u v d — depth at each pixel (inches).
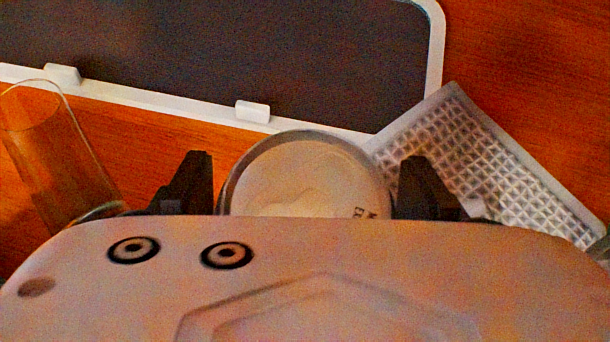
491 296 2.83
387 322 2.64
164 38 15.90
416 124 14.49
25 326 2.54
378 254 3.18
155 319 2.57
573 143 15.10
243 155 6.24
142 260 3.07
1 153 14.01
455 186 14.14
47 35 15.74
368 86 15.47
